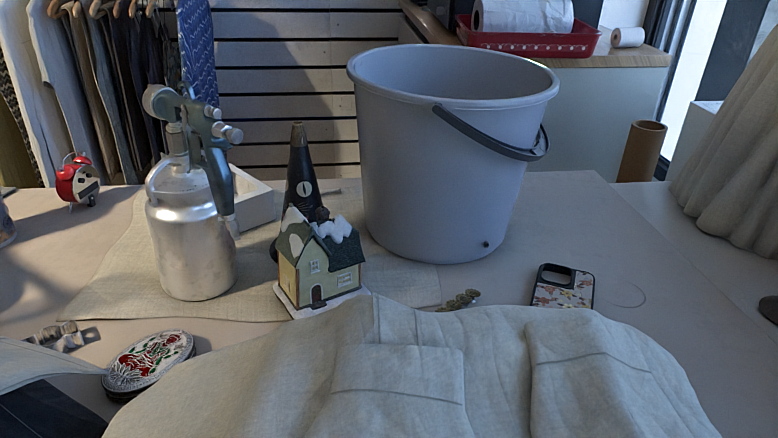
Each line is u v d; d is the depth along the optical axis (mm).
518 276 724
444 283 706
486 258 759
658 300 686
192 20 1503
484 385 351
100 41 1506
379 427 315
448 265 742
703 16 1940
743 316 663
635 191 1019
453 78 834
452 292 690
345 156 2185
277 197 899
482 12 1102
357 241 637
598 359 350
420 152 638
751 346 617
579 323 375
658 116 2118
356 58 723
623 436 313
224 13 1851
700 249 848
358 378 340
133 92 1630
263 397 344
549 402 340
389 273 721
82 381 549
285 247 611
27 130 1475
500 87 806
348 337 372
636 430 313
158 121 1710
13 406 438
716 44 2000
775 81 770
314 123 2096
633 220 863
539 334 369
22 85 1419
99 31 1505
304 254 590
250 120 2074
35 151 1508
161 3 1811
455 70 828
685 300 687
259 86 1996
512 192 712
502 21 1099
